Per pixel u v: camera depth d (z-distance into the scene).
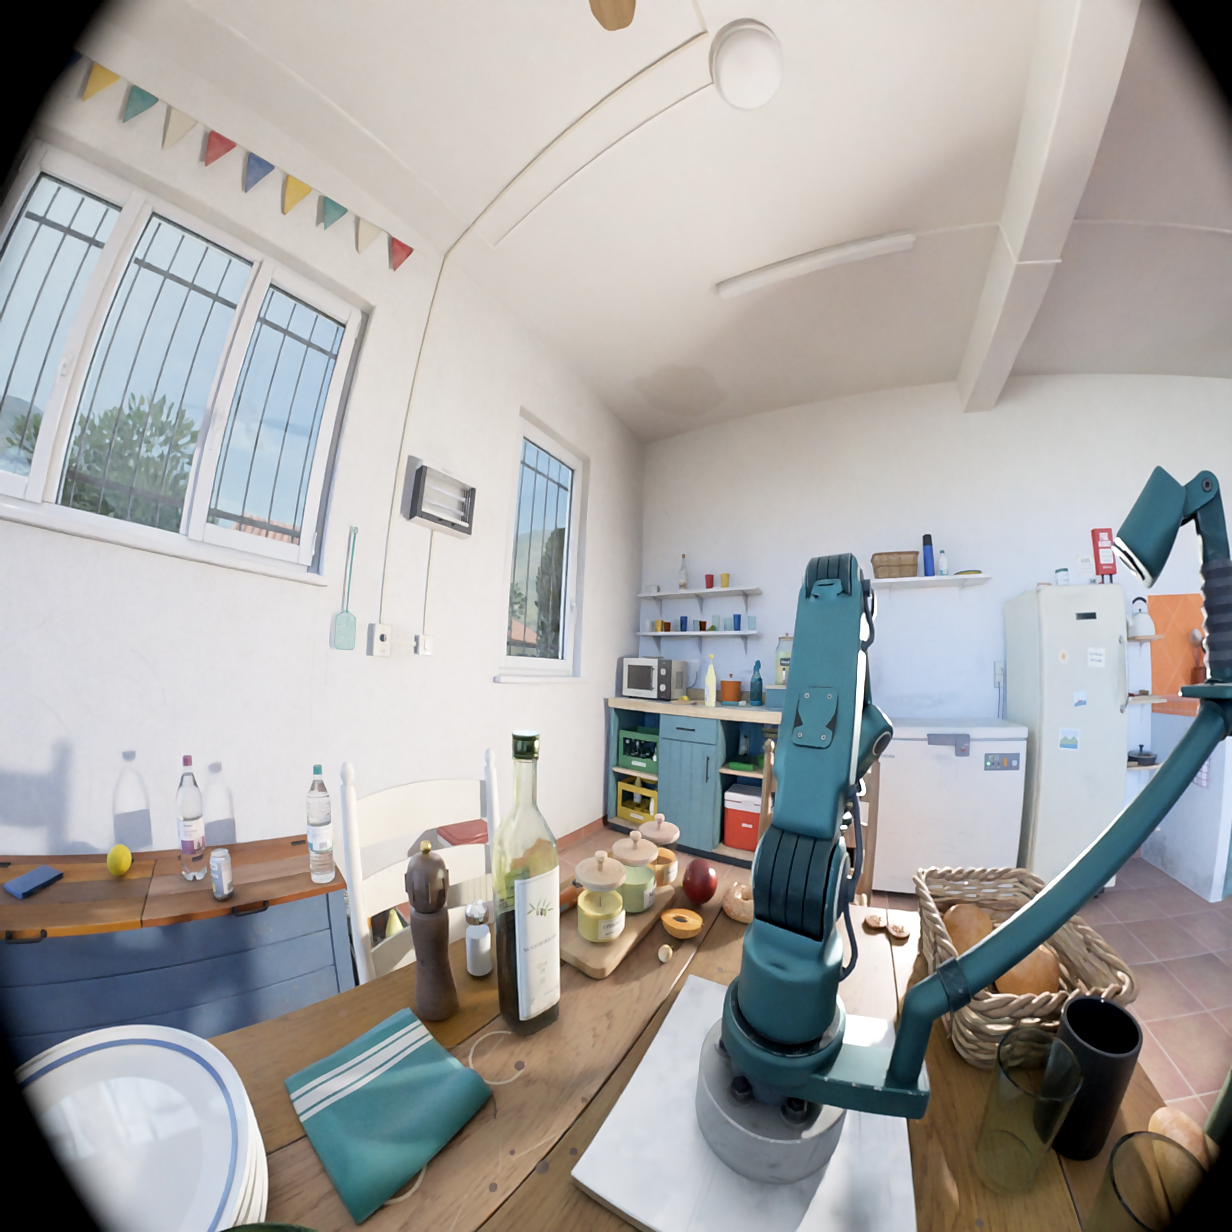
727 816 2.475
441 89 0.914
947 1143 0.156
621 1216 0.160
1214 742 0.083
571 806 2.639
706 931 0.537
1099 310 1.085
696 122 1.119
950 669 2.113
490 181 1.339
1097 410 1.472
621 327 2.304
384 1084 0.219
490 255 1.734
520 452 2.356
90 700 0.464
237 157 0.670
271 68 0.561
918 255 1.419
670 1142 0.213
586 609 2.864
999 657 1.914
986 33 0.460
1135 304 0.888
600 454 3.051
